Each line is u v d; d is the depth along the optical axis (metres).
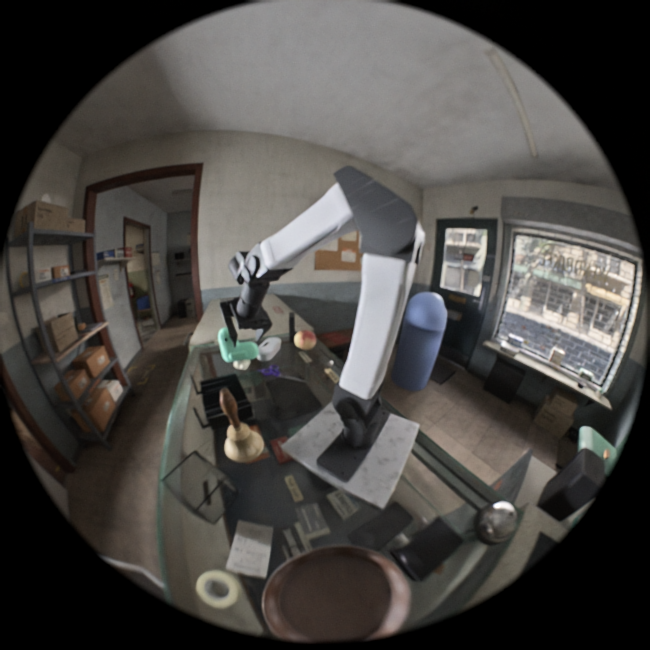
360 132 1.148
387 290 0.199
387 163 1.680
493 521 0.084
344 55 0.317
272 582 0.061
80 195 0.459
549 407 0.808
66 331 0.477
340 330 2.243
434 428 1.259
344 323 2.285
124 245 1.543
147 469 0.640
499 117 0.384
